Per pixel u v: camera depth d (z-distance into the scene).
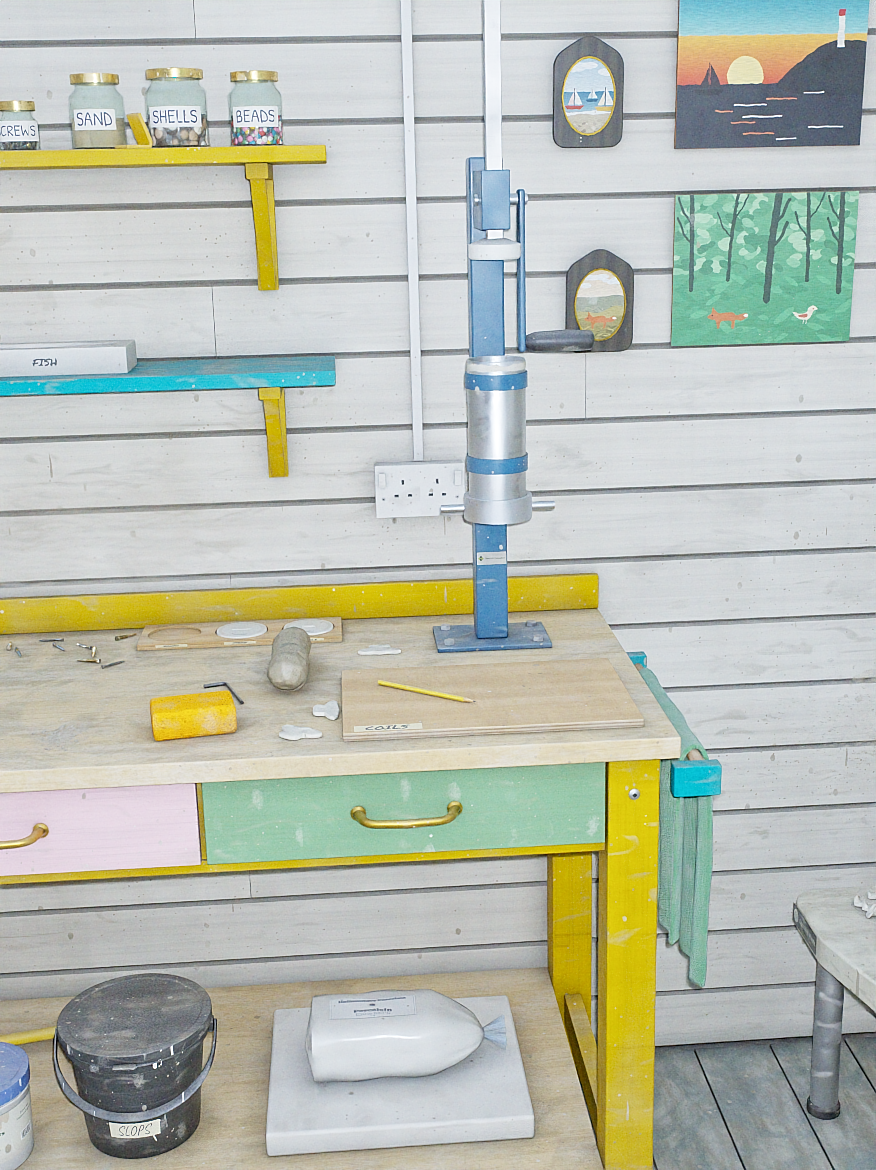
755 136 2.272
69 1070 2.343
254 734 1.912
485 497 2.068
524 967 2.638
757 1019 2.707
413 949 2.615
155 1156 2.129
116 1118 2.080
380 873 2.565
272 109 2.078
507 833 1.918
